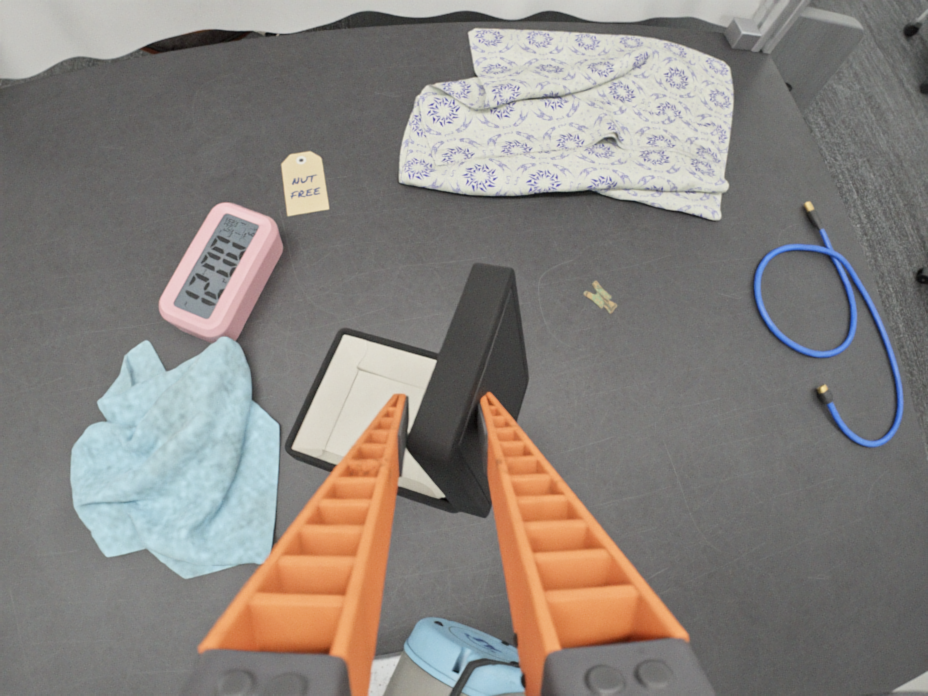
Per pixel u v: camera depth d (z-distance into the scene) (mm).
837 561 504
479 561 471
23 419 455
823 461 535
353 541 90
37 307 487
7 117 545
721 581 487
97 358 481
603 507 496
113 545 427
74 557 427
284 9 580
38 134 542
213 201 540
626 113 625
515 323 196
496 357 177
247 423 475
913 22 1968
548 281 556
